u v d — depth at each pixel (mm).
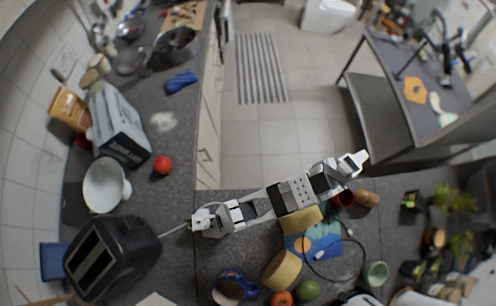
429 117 895
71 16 447
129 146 458
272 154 1557
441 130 657
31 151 364
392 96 1575
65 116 469
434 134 706
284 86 1805
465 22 1020
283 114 1695
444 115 883
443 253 460
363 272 444
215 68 1252
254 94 1757
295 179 268
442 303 238
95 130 390
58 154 507
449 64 878
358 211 535
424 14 2044
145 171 559
